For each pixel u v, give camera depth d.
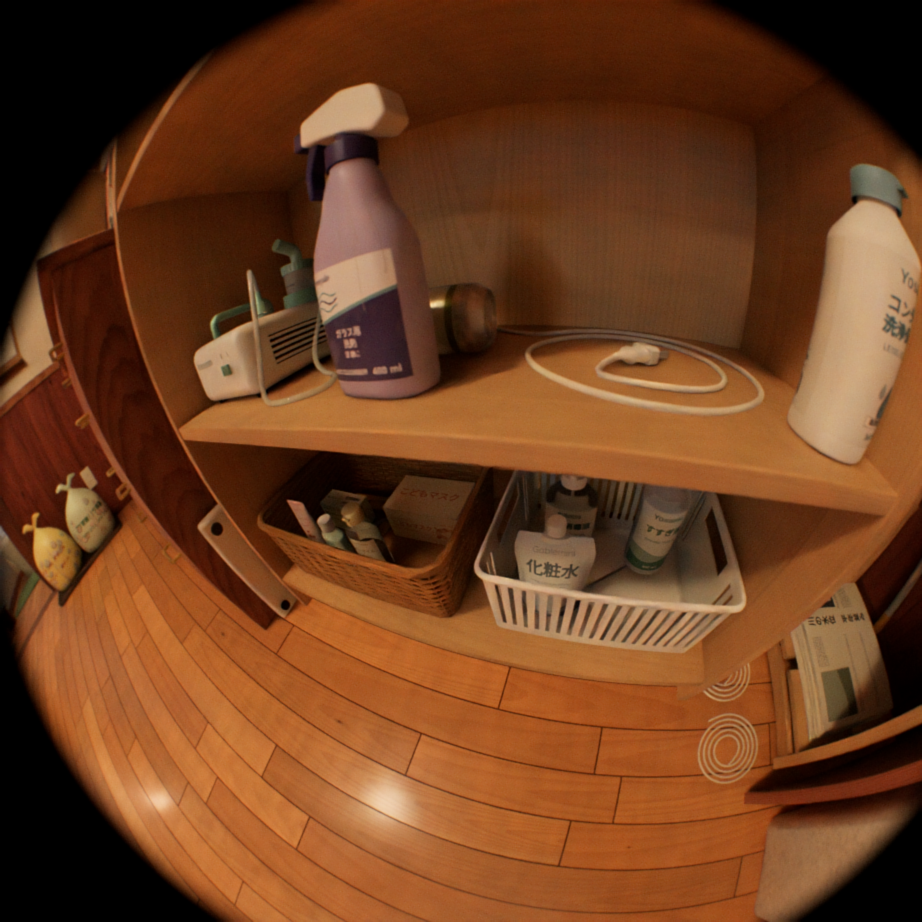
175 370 0.222
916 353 0.056
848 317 0.074
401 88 0.118
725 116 0.113
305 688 0.378
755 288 0.244
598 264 0.305
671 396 0.172
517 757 0.315
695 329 0.319
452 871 0.171
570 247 0.300
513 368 0.221
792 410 0.136
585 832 0.214
